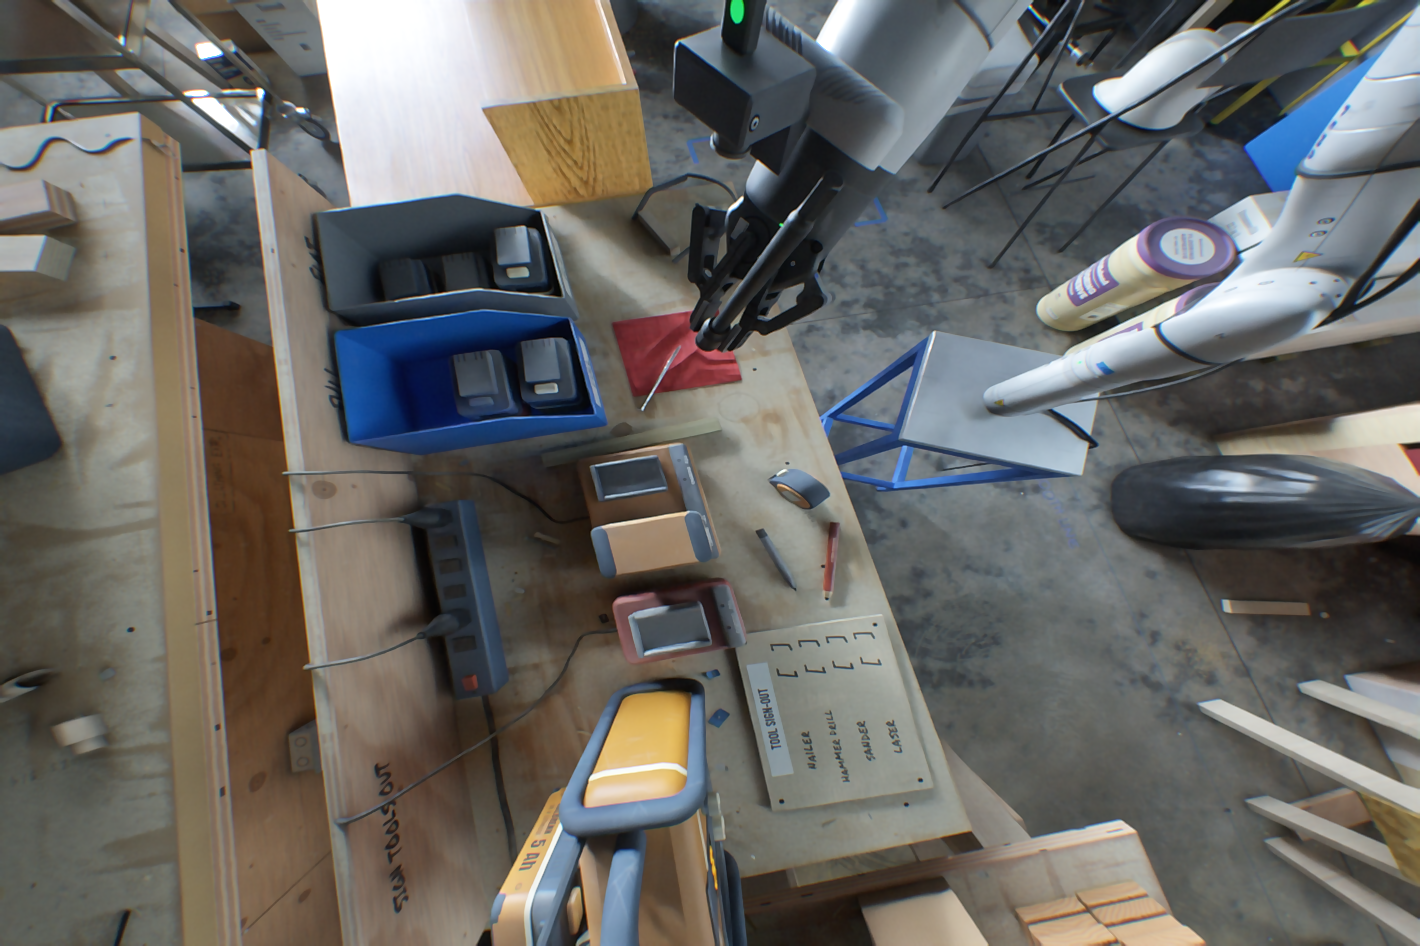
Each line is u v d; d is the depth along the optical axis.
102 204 0.396
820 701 0.449
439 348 0.497
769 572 0.481
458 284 0.493
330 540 0.363
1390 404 1.377
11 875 0.291
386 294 0.490
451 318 0.437
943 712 1.183
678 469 0.451
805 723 0.445
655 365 0.527
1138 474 1.233
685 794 0.269
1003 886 0.459
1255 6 1.490
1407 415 0.978
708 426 0.502
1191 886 1.107
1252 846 1.127
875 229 1.487
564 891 0.229
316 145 1.532
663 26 1.657
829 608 0.474
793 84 0.110
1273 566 1.271
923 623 1.229
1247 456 1.063
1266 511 0.956
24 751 0.306
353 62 0.678
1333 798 1.135
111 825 0.298
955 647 1.217
